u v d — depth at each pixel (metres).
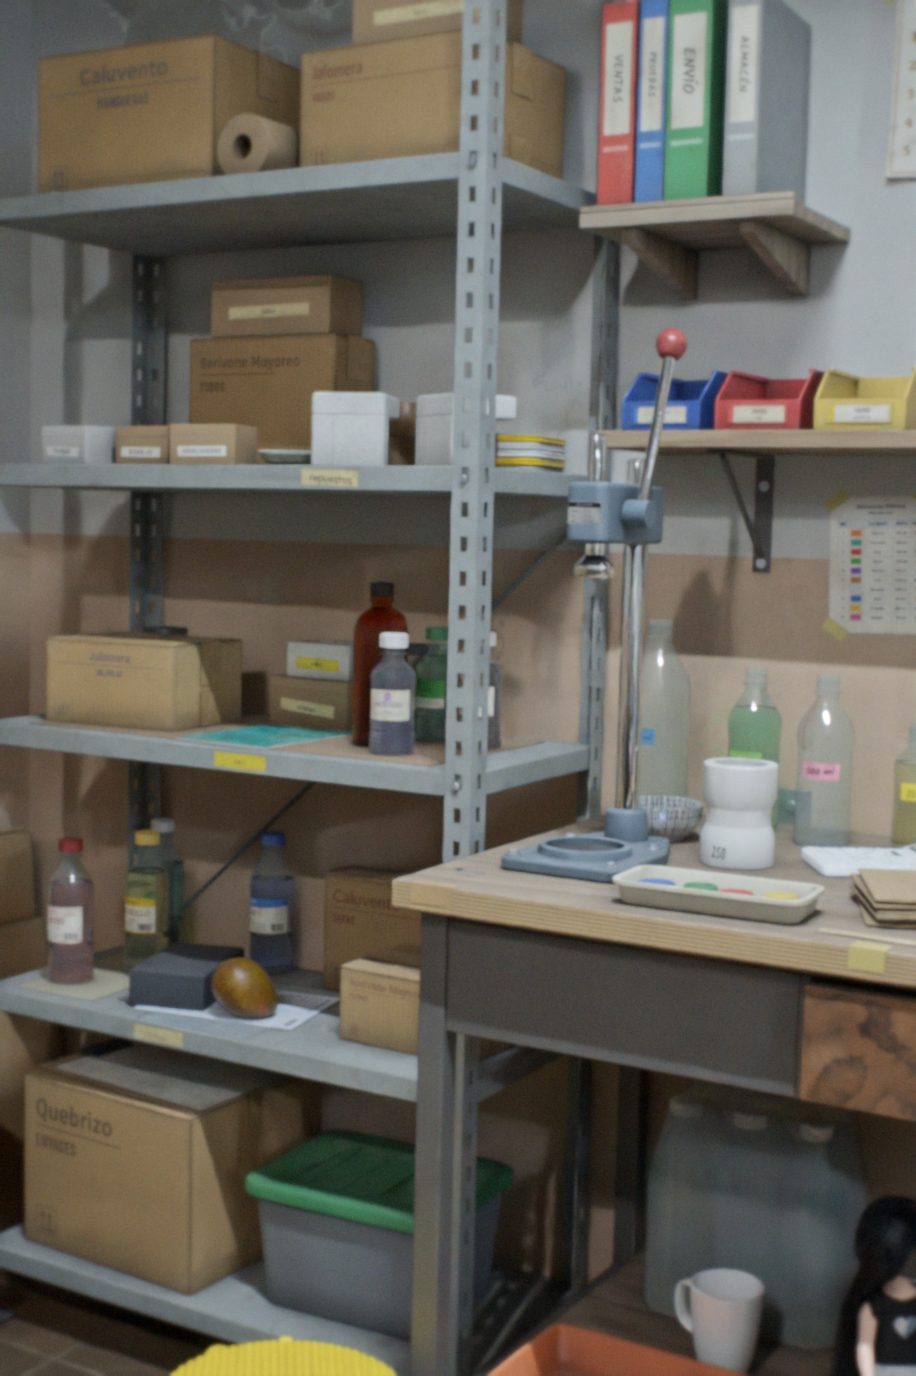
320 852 2.624
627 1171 2.343
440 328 2.459
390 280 2.495
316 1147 2.452
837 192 2.161
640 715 1.995
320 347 2.407
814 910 1.731
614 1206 2.358
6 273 2.791
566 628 2.391
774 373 2.218
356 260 2.522
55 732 2.378
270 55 2.572
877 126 2.130
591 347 2.324
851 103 2.144
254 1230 2.464
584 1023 1.774
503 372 2.413
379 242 2.500
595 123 2.319
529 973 1.802
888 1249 1.685
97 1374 2.384
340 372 2.409
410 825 2.540
